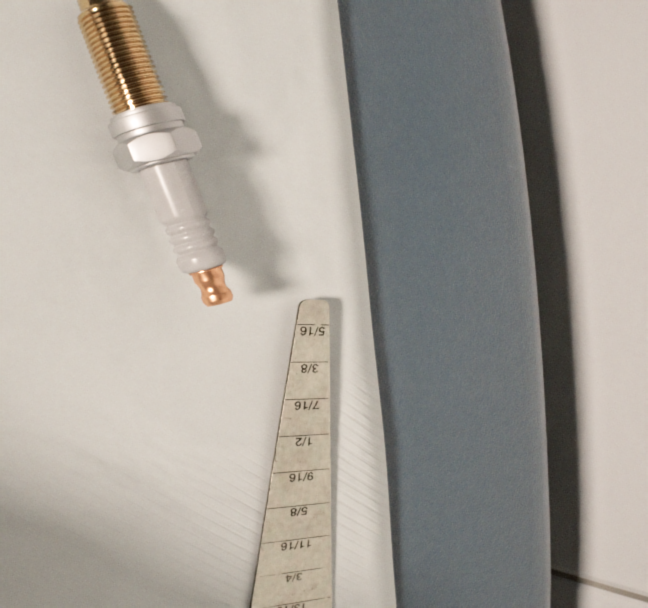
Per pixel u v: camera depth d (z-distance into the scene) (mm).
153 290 170
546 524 242
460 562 220
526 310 232
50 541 159
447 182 215
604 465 287
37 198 157
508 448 229
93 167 163
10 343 155
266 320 184
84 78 161
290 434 184
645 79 252
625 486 280
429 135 211
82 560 162
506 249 227
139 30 156
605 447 286
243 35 179
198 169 175
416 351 210
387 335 205
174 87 171
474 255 220
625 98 260
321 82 190
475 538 223
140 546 169
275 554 184
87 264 163
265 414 184
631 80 257
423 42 210
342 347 194
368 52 200
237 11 178
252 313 182
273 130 184
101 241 164
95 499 164
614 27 258
